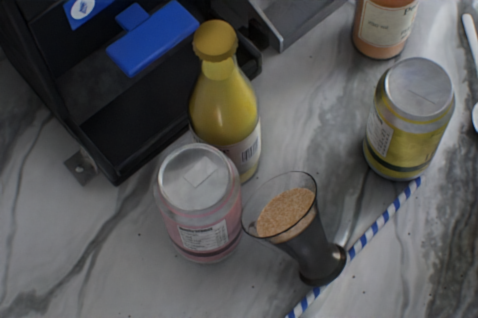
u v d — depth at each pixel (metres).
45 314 0.629
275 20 0.742
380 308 0.618
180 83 0.706
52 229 0.663
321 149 0.685
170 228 0.577
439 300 0.618
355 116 0.698
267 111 0.704
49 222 0.666
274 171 0.677
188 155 0.556
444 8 0.747
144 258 0.647
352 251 0.633
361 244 0.635
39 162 0.693
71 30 0.593
